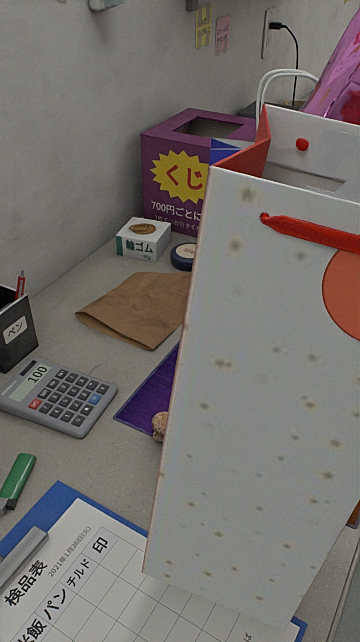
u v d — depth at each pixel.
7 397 0.740
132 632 0.515
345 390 0.278
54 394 0.745
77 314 0.905
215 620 0.524
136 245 1.047
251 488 0.347
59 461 0.678
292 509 0.345
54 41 0.826
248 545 0.383
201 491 0.365
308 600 0.543
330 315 0.255
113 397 0.761
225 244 0.253
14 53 0.766
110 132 1.019
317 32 1.896
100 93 0.959
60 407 0.731
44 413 0.721
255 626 0.520
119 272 1.027
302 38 1.781
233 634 0.514
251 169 0.273
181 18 1.114
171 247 1.102
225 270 0.261
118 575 0.559
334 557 0.579
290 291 0.256
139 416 0.737
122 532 0.597
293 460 0.320
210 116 1.142
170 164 1.059
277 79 1.695
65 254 1.012
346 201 0.224
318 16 1.854
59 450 0.692
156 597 0.541
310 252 0.242
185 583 0.441
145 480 0.656
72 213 0.993
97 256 1.073
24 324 0.808
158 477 0.372
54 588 0.548
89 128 0.962
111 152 1.041
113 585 0.551
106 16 0.912
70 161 0.944
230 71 1.387
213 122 1.179
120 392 0.774
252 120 1.122
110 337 0.873
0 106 0.773
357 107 0.445
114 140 1.038
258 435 0.317
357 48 0.431
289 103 1.759
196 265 0.265
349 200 0.225
